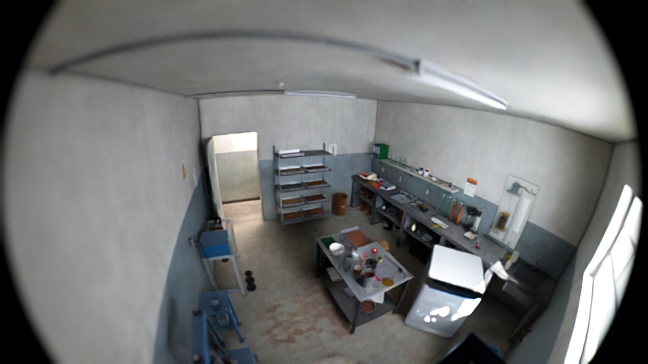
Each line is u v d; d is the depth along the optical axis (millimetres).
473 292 1685
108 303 499
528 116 1671
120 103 794
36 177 246
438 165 3591
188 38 453
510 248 2274
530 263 1923
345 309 2475
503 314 2076
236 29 490
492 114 2395
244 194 5763
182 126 2301
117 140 792
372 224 4864
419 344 1995
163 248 1307
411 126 4097
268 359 1866
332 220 5045
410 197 4219
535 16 174
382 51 725
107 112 672
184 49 580
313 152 4593
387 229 4637
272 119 4177
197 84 1557
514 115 2053
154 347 703
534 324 1275
